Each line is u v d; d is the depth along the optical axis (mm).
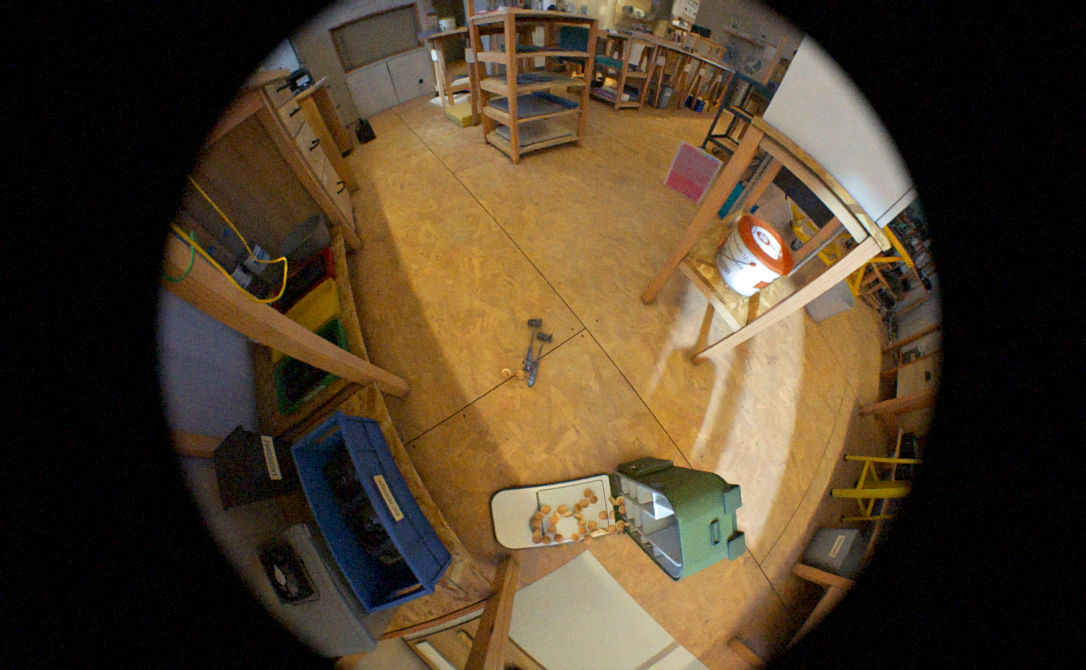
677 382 787
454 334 824
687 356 826
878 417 668
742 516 585
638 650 386
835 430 691
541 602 486
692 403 758
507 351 809
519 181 1183
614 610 471
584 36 763
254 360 529
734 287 585
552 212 1083
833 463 625
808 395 768
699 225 520
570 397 758
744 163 330
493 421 718
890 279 855
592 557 556
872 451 612
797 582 410
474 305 871
